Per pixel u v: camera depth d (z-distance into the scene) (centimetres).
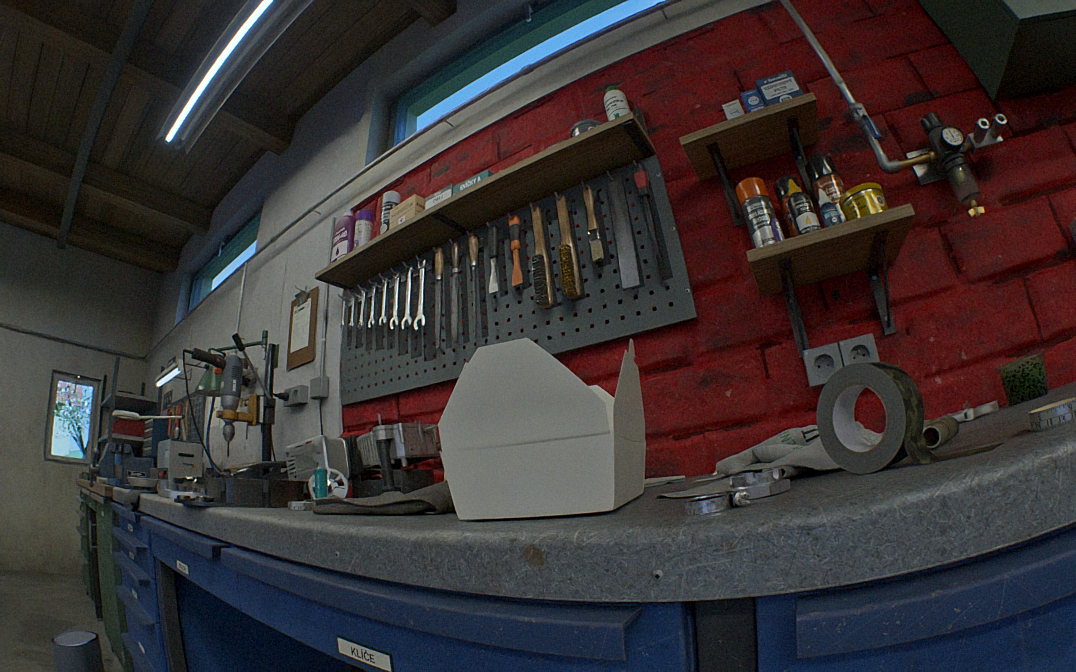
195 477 78.1
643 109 113.9
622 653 21.7
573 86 130.3
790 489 30.4
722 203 96.8
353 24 194.0
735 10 103.1
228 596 54.1
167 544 74.5
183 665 76.7
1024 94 57.3
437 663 31.9
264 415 141.6
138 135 221.0
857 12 83.5
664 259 99.1
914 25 74.4
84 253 318.9
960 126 67.1
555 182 116.7
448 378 125.8
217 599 95.4
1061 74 47.5
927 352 67.0
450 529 33.5
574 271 106.8
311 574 39.1
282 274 204.5
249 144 259.8
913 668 15.3
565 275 105.2
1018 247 57.8
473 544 31.0
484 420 39.7
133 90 187.7
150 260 332.5
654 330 100.0
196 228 304.3
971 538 14.9
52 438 263.3
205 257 320.6
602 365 104.5
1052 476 12.9
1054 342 51.7
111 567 116.2
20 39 118.0
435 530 34.0
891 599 15.5
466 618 27.7
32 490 232.0
